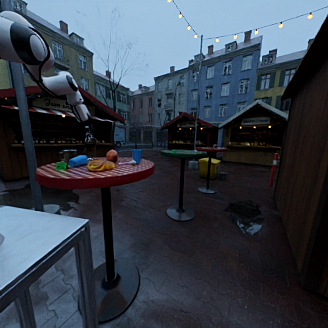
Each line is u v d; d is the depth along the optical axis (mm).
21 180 3678
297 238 1403
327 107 1178
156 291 1076
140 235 1693
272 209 2424
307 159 1446
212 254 1437
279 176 2729
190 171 5192
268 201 2746
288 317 936
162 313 942
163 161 7366
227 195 2996
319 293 1076
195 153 1784
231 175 4737
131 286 1086
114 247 1499
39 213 523
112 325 874
